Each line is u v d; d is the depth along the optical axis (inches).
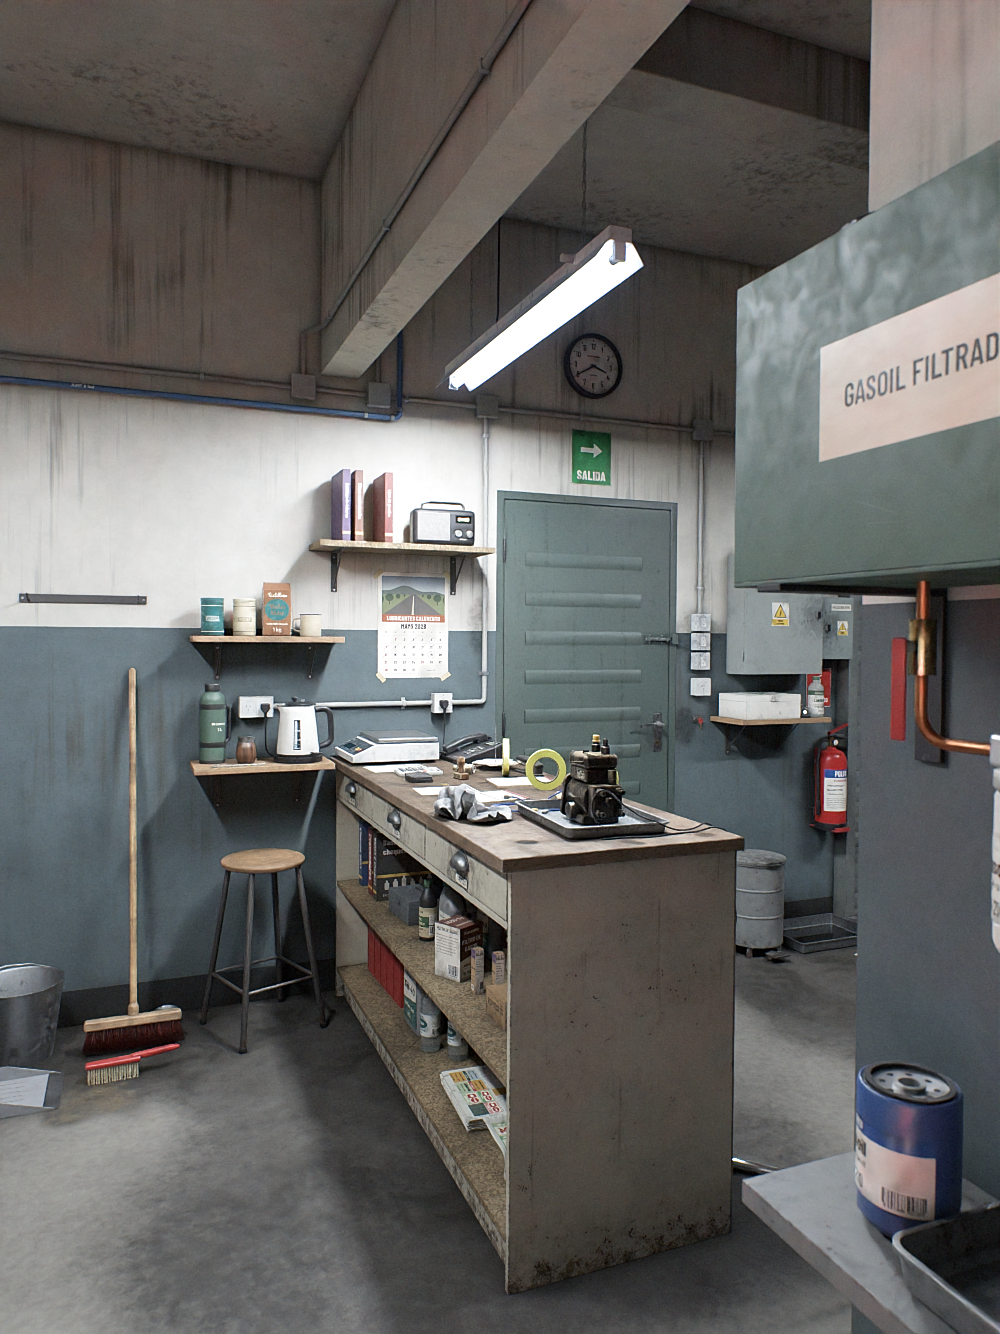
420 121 92.33
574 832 82.87
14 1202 89.57
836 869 180.30
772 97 105.24
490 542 152.24
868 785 36.49
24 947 127.71
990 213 22.95
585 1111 79.60
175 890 134.99
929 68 33.61
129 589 131.66
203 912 136.55
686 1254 82.60
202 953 136.63
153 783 133.50
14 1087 112.07
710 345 167.39
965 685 32.23
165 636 133.63
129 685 130.96
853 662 177.35
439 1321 74.29
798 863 177.73
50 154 126.56
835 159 116.61
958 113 32.44
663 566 164.89
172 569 133.77
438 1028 112.52
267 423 138.31
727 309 168.58
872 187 36.21
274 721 139.76
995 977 31.15
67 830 129.39
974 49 31.82
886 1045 35.65
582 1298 76.99
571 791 91.50
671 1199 83.13
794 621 168.67
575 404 157.48
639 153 131.66
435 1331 73.21
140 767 132.79
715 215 150.67
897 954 35.13
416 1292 77.57
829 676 179.35
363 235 114.93
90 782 130.35
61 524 128.17
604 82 66.78
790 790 176.59
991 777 31.27
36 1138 101.03
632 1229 81.66
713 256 166.71
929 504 24.72
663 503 164.48
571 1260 79.43
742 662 165.84
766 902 159.16
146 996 133.84
